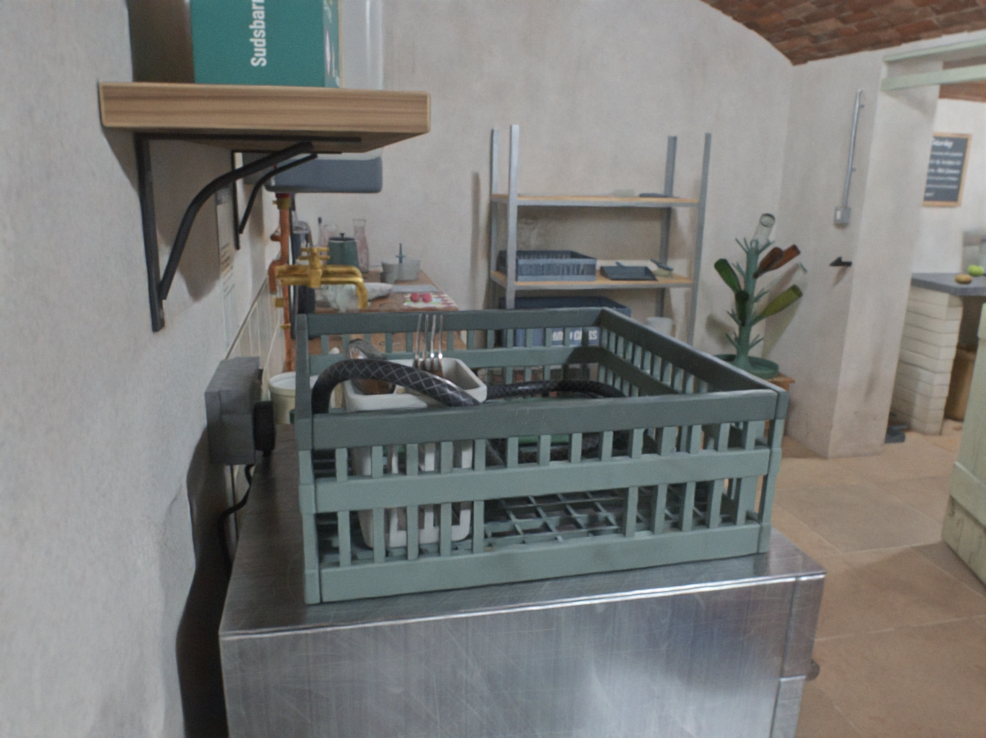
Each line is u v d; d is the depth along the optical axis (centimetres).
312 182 142.3
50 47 36.1
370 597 57.9
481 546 59.2
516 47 372.0
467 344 95.4
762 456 63.1
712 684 64.0
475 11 363.5
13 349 31.0
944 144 435.4
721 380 70.5
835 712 204.1
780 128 412.4
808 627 64.6
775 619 63.5
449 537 58.3
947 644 234.6
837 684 215.7
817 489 352.5
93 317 42.1
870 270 366.2
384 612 56.2
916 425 434.3
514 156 344.4
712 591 61.3
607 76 385.2
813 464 383.2
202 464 76.1
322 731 57.1
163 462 58.5
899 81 329.5
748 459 62.8
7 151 30.9
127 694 45.4
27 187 33.0
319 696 56.2
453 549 62.9
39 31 34.7
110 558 43.5
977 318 474.5
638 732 63.7
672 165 403.4
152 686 51.6
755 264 394.7
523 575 60.6
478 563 59.3
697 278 379.7
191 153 75.7
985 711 204.1
